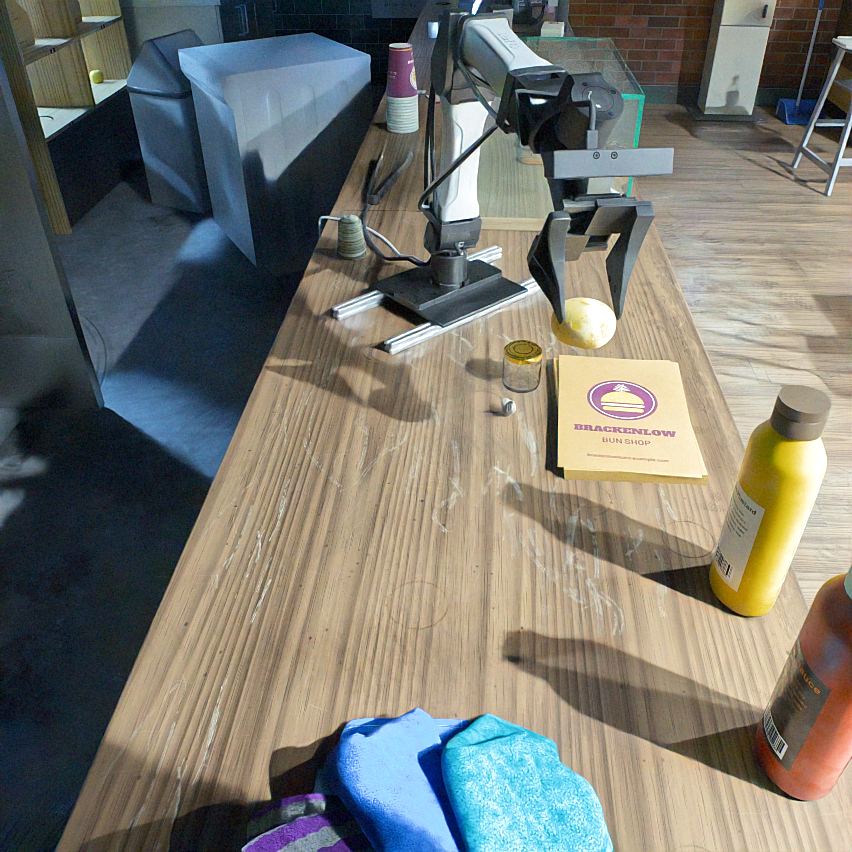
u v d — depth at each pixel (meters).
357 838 0.586
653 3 5.405
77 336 2.524
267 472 1.018
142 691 0.755
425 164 1.227
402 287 1.351
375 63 5.780
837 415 2.647
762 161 4.745
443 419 1.106
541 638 0.802
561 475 1.007
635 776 0.681
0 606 2.014
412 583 0.864
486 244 1.578
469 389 1.165
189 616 0.829
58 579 2.089
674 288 1.419
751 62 5.299
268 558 0.896
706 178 4.504
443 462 1.030
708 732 0.714
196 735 0.717
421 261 1.415
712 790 0.669
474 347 1.261
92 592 2.052
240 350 3.022
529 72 0.890
